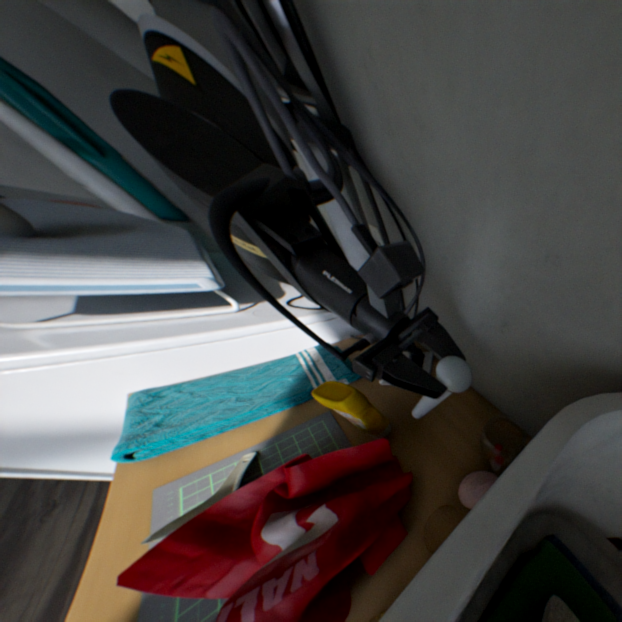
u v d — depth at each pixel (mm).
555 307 190
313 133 205
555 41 118
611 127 115
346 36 214
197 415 369
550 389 265
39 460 438
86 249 451
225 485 302
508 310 238
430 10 154
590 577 229
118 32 811
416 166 226
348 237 312
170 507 295
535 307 207
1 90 737
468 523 76
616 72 108
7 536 1007
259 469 326
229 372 442
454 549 71
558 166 137
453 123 174
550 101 127
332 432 374
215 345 457
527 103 135
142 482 317
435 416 412
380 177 285
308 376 447
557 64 120
